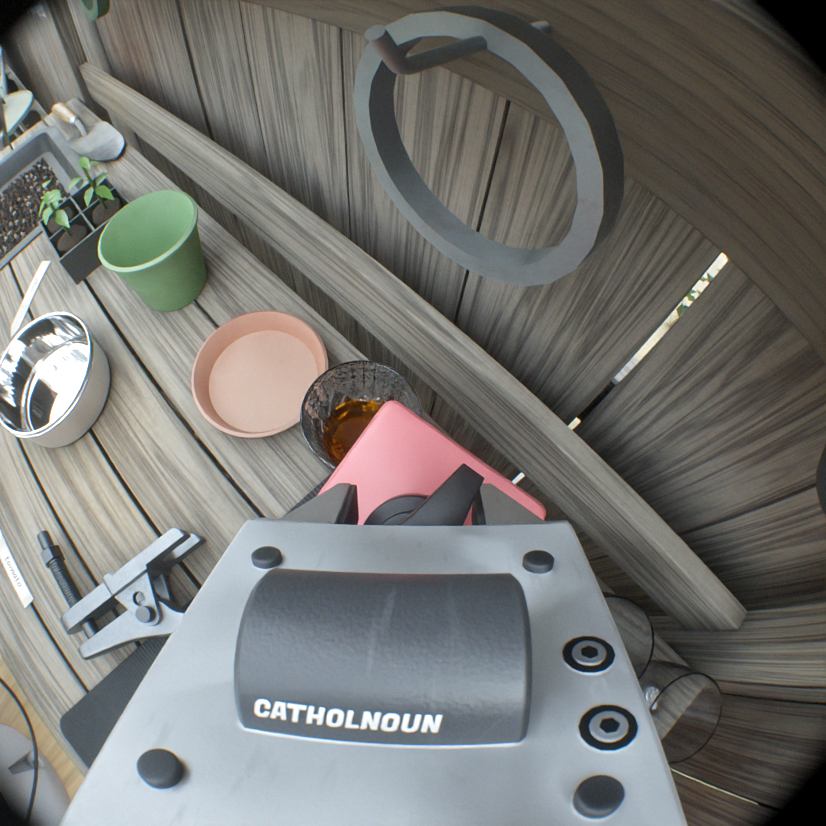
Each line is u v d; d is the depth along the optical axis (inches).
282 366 18.35
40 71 51.51
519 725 1.97
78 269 19.28
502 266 7.98
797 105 3.32
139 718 2.02
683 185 5.71
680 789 16.89
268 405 17.77
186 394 17.99
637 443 14.87
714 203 5.49
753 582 13.73
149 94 24.69
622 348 12.68
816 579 10.66
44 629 14.26
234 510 16.50
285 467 17.13
